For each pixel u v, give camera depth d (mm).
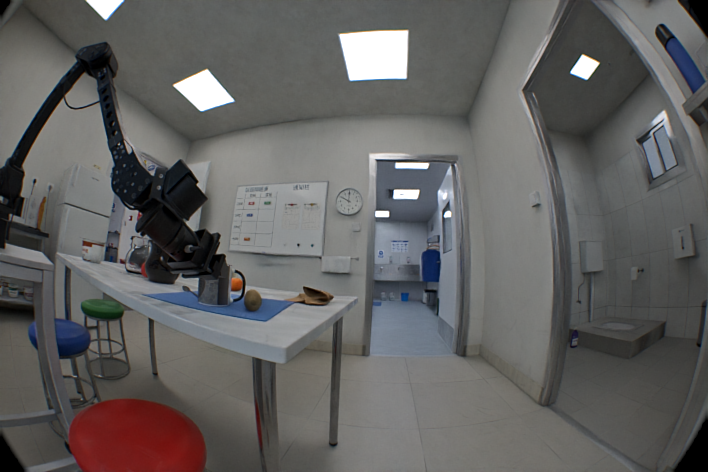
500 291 1689
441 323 2749
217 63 1732
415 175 4310
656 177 886
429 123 2509
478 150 2214
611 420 326
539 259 1159
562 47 1067
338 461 647
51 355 150
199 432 301
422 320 3947
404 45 1597
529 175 1275
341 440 803
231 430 735
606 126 1576
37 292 217
